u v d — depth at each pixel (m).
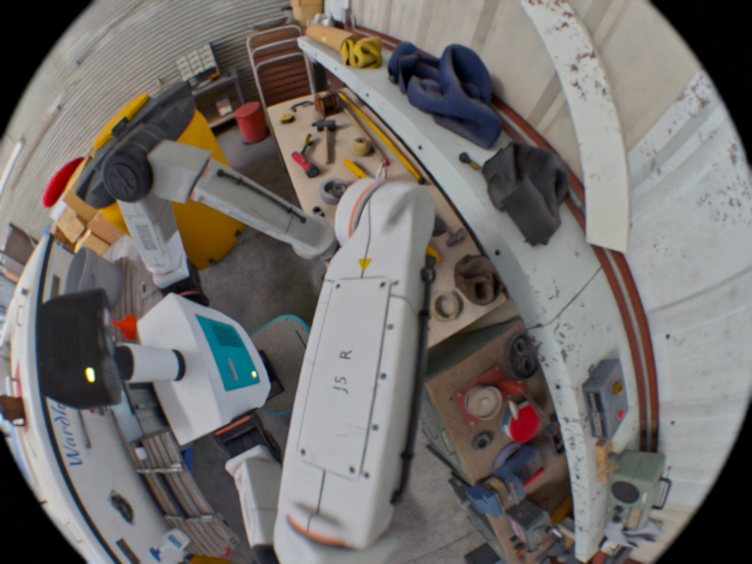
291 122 1.036
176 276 0.400
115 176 0.155
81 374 0.085
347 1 0.589
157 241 0.305
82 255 0.481
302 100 1.124
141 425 0.223
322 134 1.002
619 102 0.155
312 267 1.596
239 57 1.452
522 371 0.569
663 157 0.123
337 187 0.820
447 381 0.570
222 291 1.494
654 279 0.234
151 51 0.639
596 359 0.303
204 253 1.390
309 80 1.308
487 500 0.347
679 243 0.145
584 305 0.337
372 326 0.140
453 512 1.070
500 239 0.375
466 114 0.381
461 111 0.381
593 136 0.235
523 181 0.320
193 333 0.355
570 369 0.296
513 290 0.390
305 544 0.069
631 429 0.240
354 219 0.192
